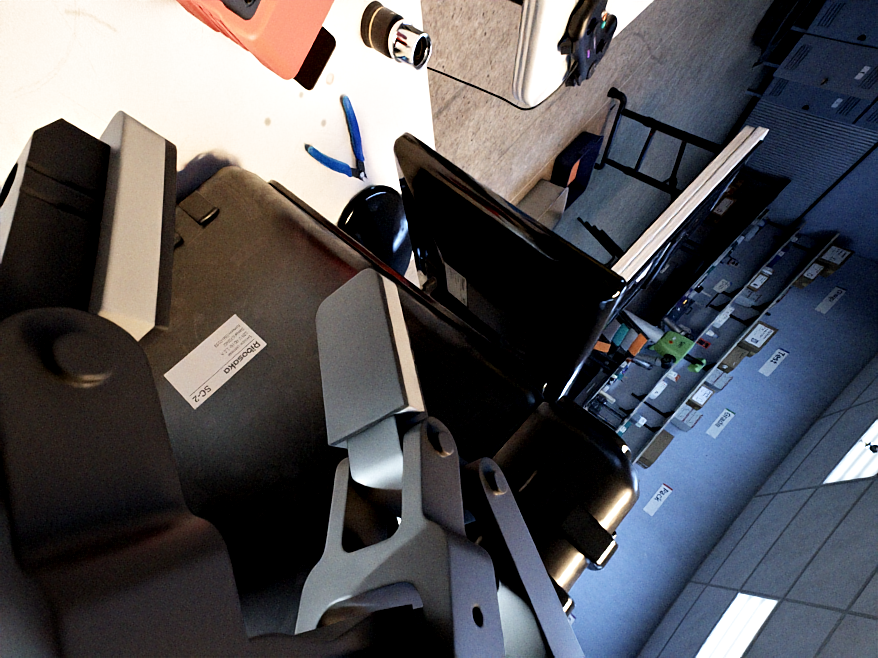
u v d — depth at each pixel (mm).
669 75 3239
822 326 6075
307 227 428
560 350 565
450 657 60
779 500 4903
